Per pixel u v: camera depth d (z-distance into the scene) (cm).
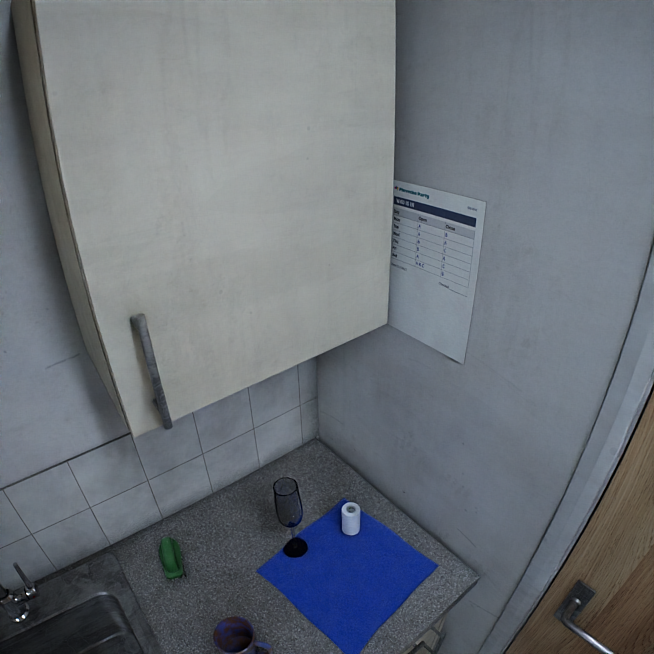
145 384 58.1
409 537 103.0
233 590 92.0
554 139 52.7
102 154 43.7
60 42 36.1
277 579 94.3
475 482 86.8
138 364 56.3
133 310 53.1
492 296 70.1
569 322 60.1
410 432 99.2
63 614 84.5
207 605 88.5
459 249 72.1
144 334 50.6
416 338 87.6
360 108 62.2
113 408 89.4
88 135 41.9
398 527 105.7
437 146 68.5
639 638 62.9
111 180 45.5
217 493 116.7
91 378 83.9
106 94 41.3
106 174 44.8
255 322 65.8
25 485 81.1
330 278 71.8
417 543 101.3
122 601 87.8
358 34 56.6
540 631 84.2
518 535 80.9
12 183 61.9
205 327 60.7
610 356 56.1
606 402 58.1
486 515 87.0
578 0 42.4
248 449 118.5
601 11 40.9
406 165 75.1
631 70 41.2
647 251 47.6
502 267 66.7
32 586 82.3
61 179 42.8
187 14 42.5
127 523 101.9
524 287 64.6
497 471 80.9
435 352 84.9
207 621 85.2
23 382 75.0
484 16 53.0
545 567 76.6
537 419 69.9
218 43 46.1
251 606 88.6
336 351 112.8
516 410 73.1
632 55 40.4
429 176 72.1
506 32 51.6
